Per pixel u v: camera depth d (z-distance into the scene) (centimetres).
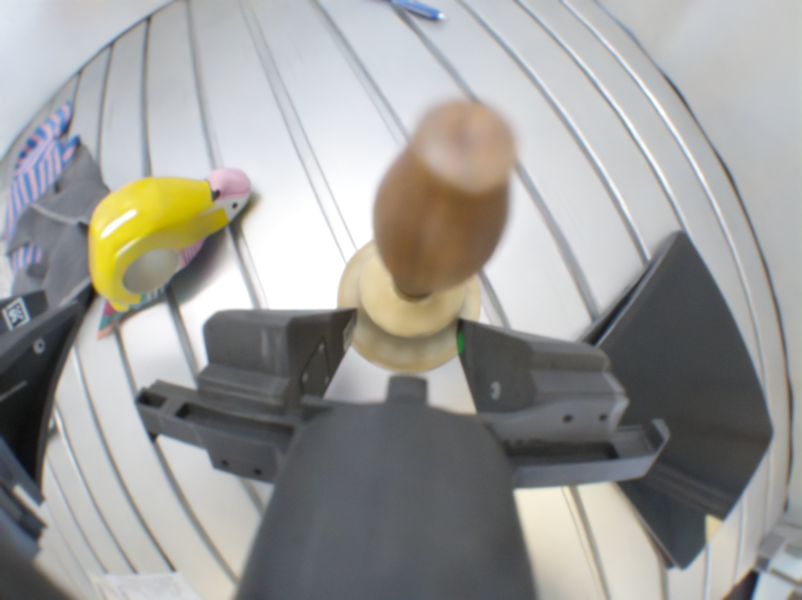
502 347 11.0
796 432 17.3
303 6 22.4
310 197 19.9
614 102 21.5
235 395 8.8
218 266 19.3
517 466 7.9
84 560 15.4
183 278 19.1
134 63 21.8
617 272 19.7
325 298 19.1
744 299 19.7
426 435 5.9
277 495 5.2
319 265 19.4
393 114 21.0
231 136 20.4
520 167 20.9
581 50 22.2
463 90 22.2
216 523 17.2
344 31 21.8
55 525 15.7
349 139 20.4
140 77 21.6
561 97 21.3
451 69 21.9
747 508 17.1
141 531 16.6
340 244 20.8
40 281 16.2
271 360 9.2
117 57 22.1
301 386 10.5
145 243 13.5
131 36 22.6
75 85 22.0
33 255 18.4
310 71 21.2
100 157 21.2
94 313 18.7
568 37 22.4
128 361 19.2
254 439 7.9
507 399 10.3
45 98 20.9
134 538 16.5
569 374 8.8
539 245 19.8
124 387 18.1
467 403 18.6
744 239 20.5
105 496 16.8
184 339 19.4
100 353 18.3
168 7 23.1
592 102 21.4
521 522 5.2
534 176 20.3
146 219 13.0
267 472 9.2
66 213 16.7
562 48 22.9
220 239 19.5
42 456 5.9
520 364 9.6
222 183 16.5
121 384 18.1
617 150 20.9
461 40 21.8
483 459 5.8
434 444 5.7
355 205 19.8
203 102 22.2
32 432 6.0
